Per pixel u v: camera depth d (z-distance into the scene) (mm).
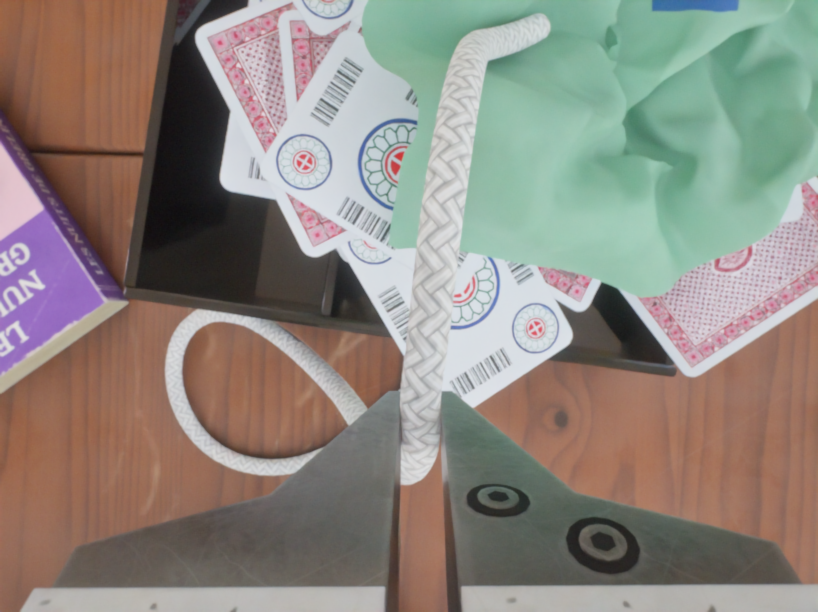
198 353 329
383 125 204
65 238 310
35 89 336
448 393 129
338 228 203
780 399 313
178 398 319
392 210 206
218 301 206
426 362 112
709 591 68
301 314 204
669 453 316
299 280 272
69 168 334
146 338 331
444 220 109
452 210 109
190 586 73
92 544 79
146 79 333
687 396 316
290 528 82
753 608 67
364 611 67
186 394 329
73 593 70
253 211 274
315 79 199
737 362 315
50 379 333
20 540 332
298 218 200
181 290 244
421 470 131
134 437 330
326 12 199
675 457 316
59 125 335
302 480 94
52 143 335
